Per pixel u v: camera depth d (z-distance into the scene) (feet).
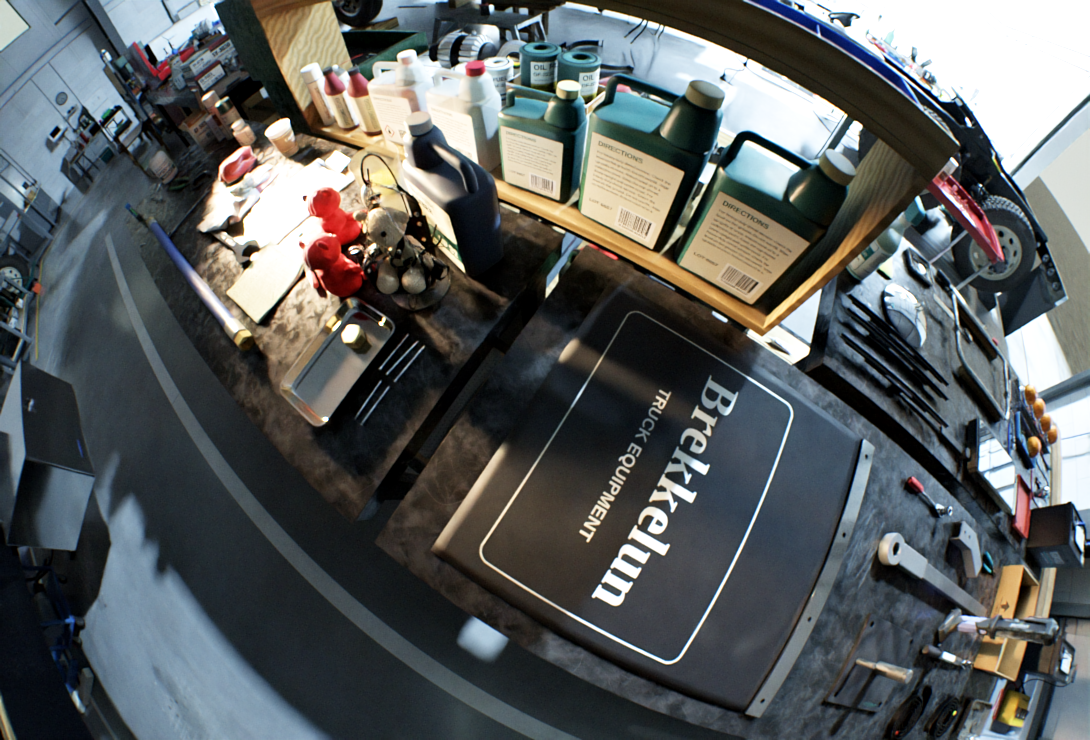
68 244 7.826
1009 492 1.457
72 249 7.557
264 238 2.557
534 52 2.240
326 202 2.077
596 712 3.593
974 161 4.211
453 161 1.620
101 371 5.323
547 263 2.521
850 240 1.449
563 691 3.728
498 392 2.079
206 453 4.777
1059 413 3.174
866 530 1.717
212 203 2.812
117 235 7.183
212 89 3.888
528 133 2.199
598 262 2.393
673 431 1.976
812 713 1.278
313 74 2.650
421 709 3.580
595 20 10.452
